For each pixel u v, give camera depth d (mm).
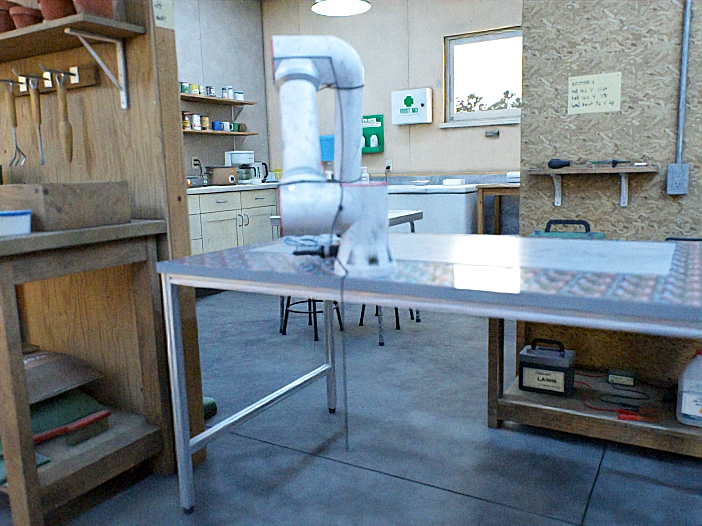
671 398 2196
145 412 2015
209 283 1589
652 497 1802
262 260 1646
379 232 1362
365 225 1348
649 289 1136
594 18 2352
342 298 1321
